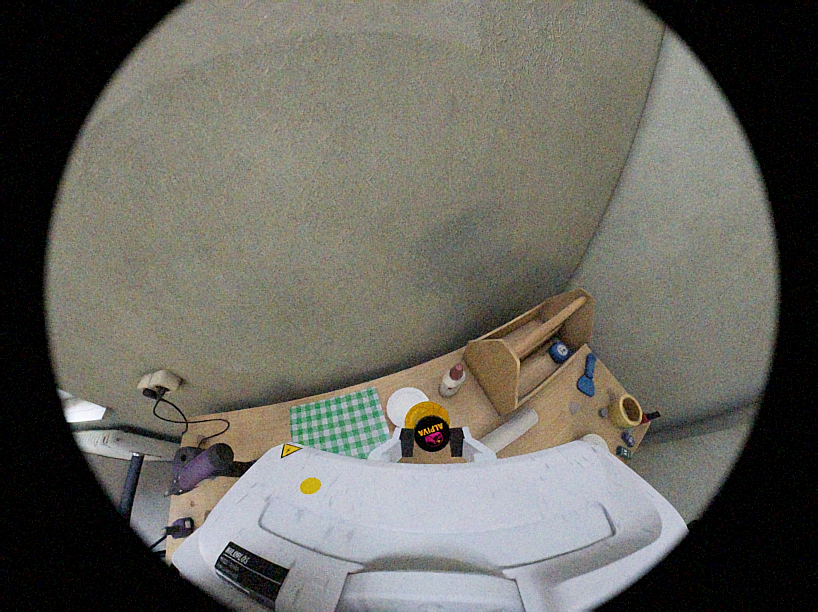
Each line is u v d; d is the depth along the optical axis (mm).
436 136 206
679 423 252
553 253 524
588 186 370
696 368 232
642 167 308
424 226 301
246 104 104
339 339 415
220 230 174
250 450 323
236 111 104
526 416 362
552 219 407
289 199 196
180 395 325
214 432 332
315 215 225
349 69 120
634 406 298
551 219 406
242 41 60
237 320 271
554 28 102
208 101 82
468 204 300
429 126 194
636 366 459
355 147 186
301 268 267
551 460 59
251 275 235
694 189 187
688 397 242
